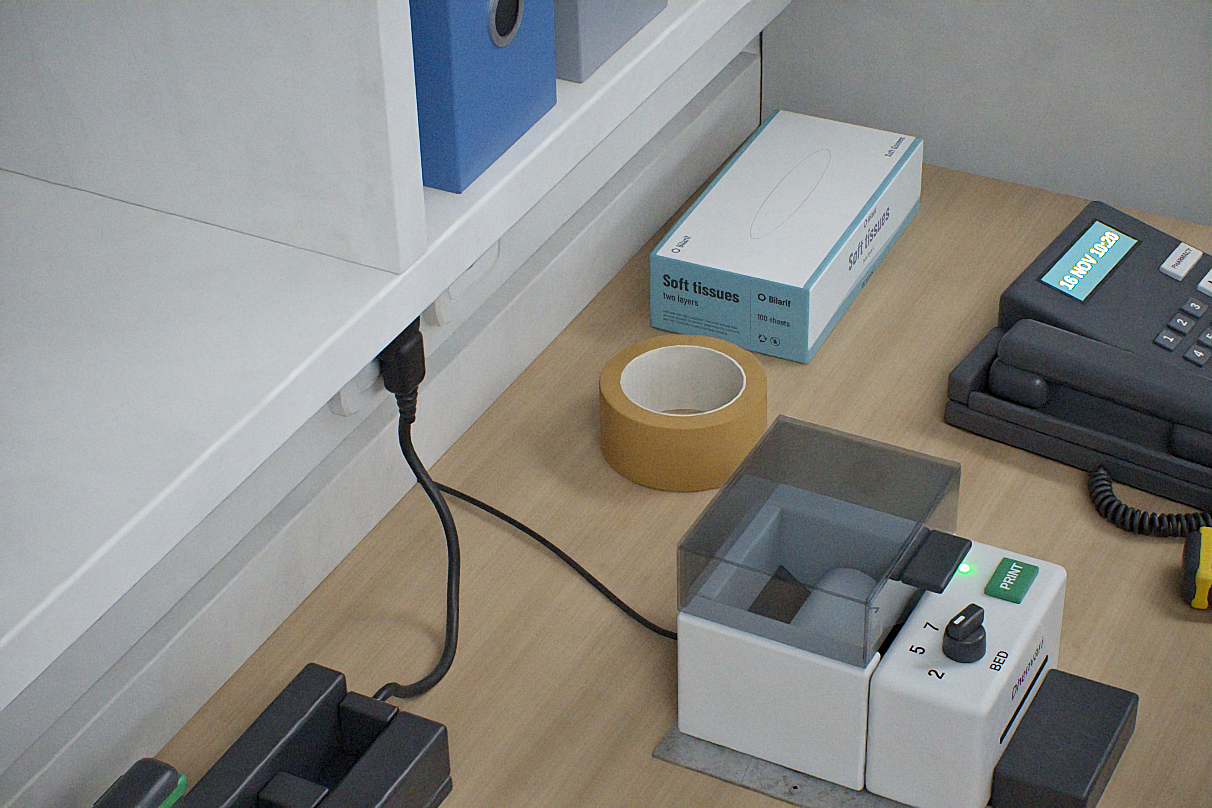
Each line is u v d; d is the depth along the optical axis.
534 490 1.510
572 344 1.642
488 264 1.444
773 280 1.591
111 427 0.758
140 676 1.288
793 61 1.891
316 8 0.782
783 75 1.902
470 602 1.423
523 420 1.571
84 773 1.263
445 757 1.271
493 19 0.857
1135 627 1.392
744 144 1.740
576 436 1.556
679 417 1.487
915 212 1.765
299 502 1.405
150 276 0.830
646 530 1.475
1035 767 1.257
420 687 1.339
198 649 1.333
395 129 0.798
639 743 1.322
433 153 0.865
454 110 0.851
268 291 0.820
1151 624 1.394
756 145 1.737
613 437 1.511
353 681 1.368
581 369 1.618
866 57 1.858
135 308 0.813
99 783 1.278
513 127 0.894
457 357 1.525
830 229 1.641
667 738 1.320
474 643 1.393
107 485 0.733
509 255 1.492
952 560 1.257
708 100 1.794
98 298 0.819
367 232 0.823
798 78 1.897
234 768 1.223
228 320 0.806
